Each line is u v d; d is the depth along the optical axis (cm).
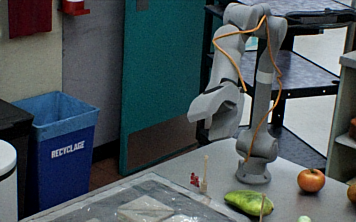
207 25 391.5
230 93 160.1
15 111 312.1
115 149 424.3
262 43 336.7
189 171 209.8
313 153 399.8
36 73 362.5
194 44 413.3
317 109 521.3
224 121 162.3
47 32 359.7
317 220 187.7
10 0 329.7
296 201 196.8
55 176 339.2
